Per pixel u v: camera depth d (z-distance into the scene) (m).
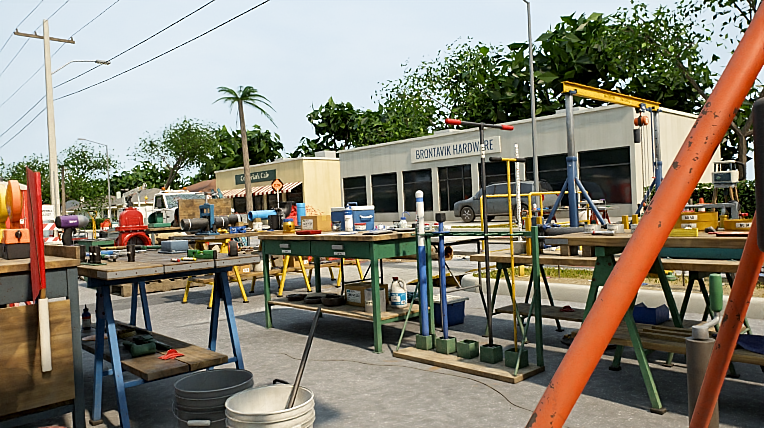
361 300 4.473
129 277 2.473
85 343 3.293
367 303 4.206
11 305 5.218
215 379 2.376
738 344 2.558
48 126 23.228
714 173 4.865
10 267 2.164
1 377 2.127
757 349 2.502
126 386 2.580
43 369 2.196
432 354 3.731
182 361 2.785
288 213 7.512
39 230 2.188
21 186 16.510
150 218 9.184
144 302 3.878
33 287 1.858
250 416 1.838
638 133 9.941
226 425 1.951
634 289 0.497
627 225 3.569
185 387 2.290
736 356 2.458
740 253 3.180
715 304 1.310
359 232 4.526
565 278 6.213
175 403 2.153
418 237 3.884
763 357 2.390
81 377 2.333
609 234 2.813
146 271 2.522
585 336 0.499
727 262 3.136
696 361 1.224
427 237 4.336
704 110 0.508
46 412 2.249
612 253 2.794
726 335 0.885
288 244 4.684
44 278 2.202
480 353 3.510
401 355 3.789
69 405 2.306
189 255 2.892
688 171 0.497
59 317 2.264
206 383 2.362
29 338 2.191
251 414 1.832
